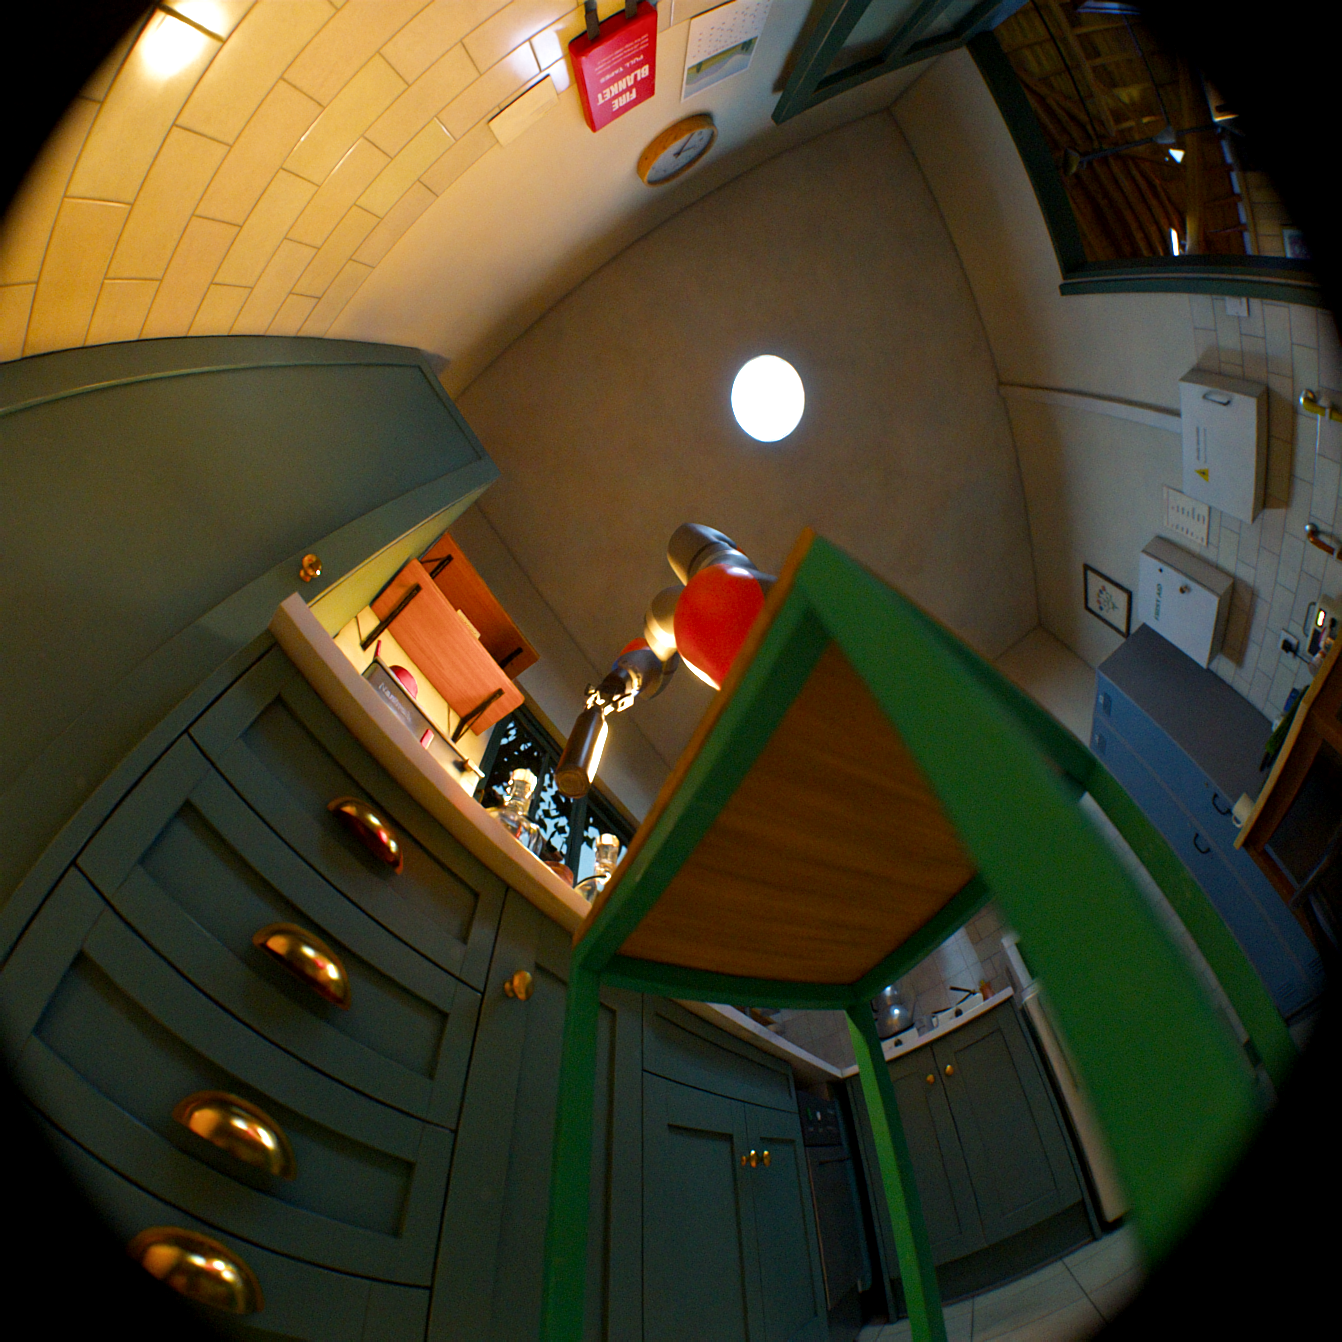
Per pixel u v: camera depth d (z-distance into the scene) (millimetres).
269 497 500
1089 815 59
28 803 113
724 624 552
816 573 180
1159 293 629
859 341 1814
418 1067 298
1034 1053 832
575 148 748
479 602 1488
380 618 1234
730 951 355
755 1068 833
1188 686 1046
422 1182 220
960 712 89
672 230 1611
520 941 497
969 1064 968
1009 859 64
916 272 1621
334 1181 169
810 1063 1021
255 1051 182
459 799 483
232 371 471
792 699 204
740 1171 556
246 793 281
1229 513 646
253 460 484
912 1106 989
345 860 347
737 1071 764
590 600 2435
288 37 145
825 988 398
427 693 1310
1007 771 72
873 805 273
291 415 588
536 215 948
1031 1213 467
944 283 1626
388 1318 108
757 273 1695
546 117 586
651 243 1640
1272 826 428
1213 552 828
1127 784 1416
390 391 936
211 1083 141
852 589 151
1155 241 2088
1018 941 55
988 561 2311
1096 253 2549
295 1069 201
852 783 262
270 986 222
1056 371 1366
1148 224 2050
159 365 325
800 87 728
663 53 537
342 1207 158
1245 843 547
